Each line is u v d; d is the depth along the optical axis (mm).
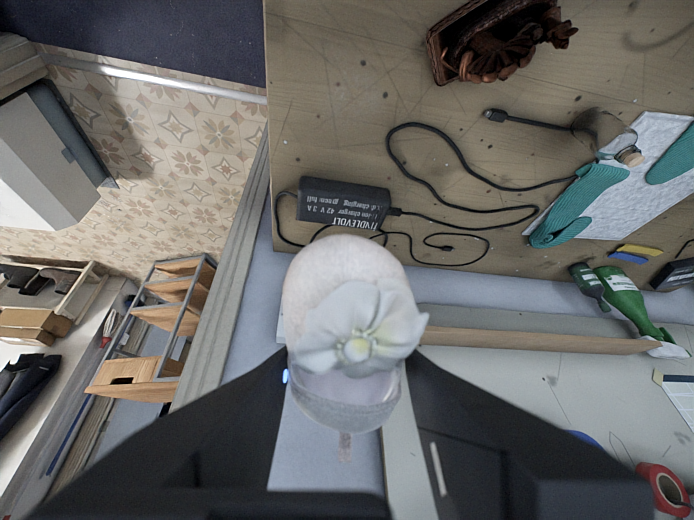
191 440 55
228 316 473
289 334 98
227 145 1298
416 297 597
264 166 760
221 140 1276
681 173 420
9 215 1132
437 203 479
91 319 2057
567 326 590
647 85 323
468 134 372
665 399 525
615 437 459
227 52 990
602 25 276
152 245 1939
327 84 318
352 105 338
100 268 2183
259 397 84
